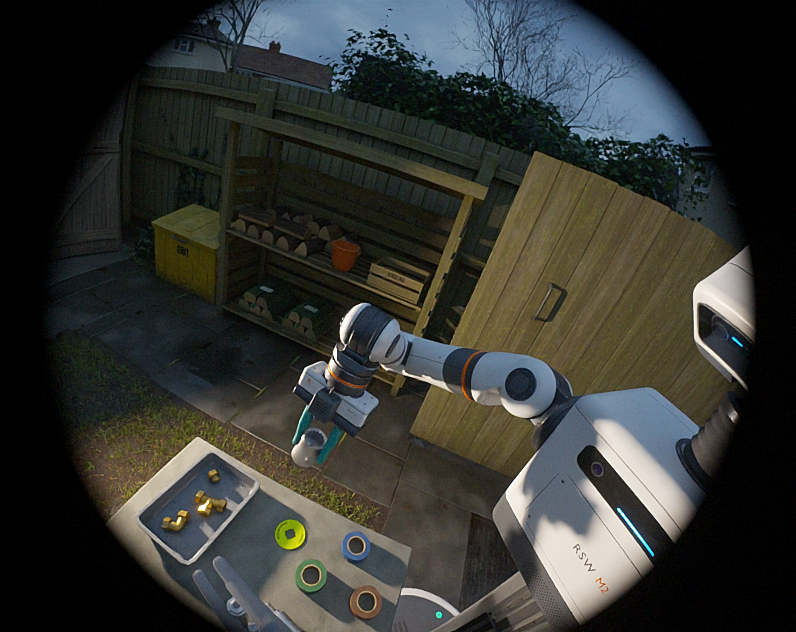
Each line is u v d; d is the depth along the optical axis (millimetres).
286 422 1810
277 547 592
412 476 1746
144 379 1716
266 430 1720
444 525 1538
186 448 707
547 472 368
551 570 337
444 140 2188
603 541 286
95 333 1854
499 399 539
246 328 2435
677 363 1327
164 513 564
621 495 280
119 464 1260
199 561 516
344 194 2542
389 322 405
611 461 298
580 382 1504
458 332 1585
